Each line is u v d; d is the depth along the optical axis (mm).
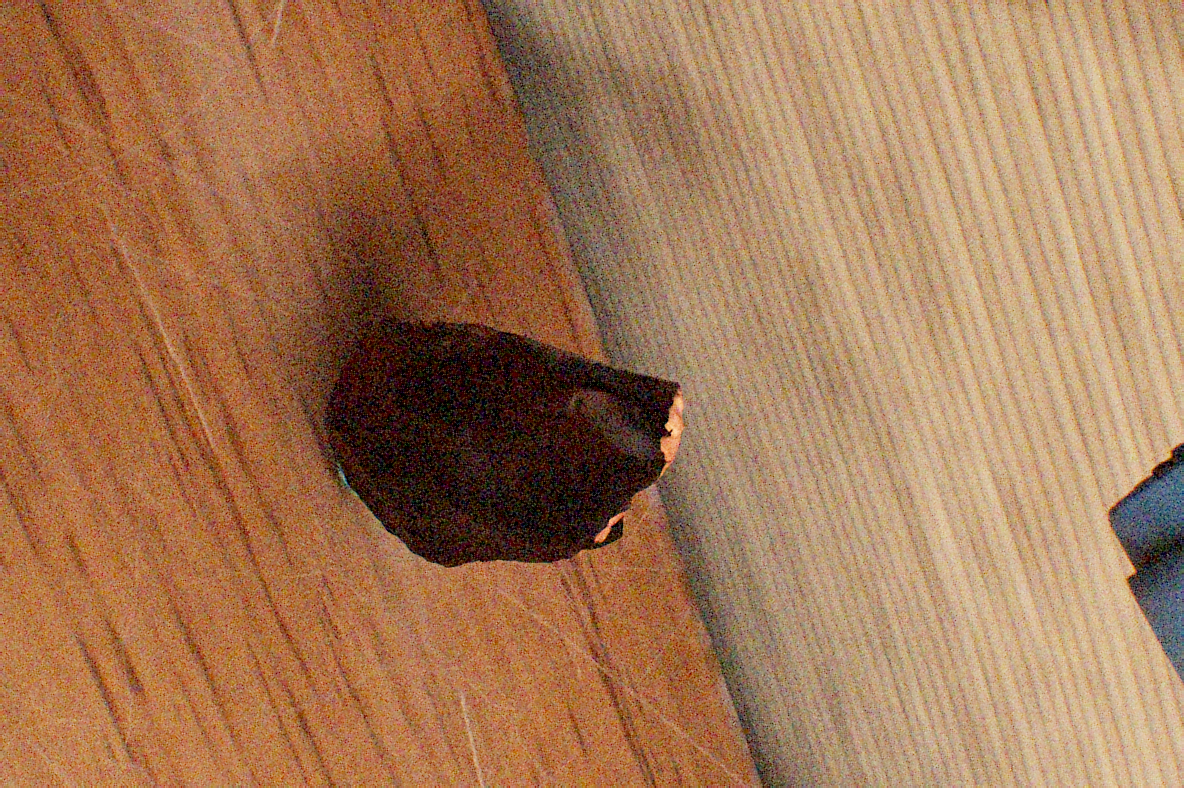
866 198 188
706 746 220
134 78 178
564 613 208
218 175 183
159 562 179
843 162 189
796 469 214
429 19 199
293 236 188
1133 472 177
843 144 188
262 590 185
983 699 206
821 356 203
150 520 178
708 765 220
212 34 183
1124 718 191
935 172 180
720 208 206
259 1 187
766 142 196
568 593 208
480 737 201
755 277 206
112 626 176
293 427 188
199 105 182
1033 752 204
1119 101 161
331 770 190
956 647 206
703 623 221
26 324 171
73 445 174
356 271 193
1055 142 168
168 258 180
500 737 202
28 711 171
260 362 186
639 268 221
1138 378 171
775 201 199
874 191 187
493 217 203
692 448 228
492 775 201
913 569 206
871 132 184
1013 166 172
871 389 199
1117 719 192
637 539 214
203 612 181
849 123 186
